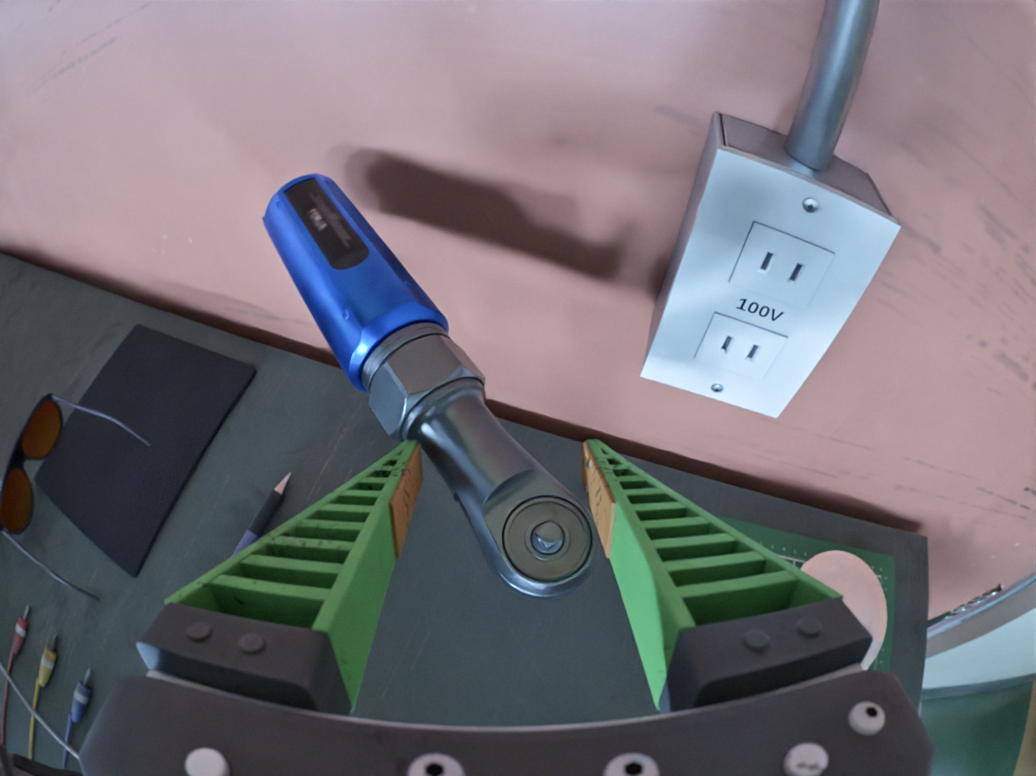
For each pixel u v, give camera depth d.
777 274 0.163
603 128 0.188
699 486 0.332
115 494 0.290
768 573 0.084
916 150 0.132
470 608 0.277
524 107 0.191
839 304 0.162
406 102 0.202
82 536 0.267
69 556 0.254
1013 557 0.295
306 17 0.171
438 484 0.325
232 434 0.337
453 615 0.273
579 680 0.252
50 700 0.174
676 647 0.067
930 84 0.106
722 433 0.315
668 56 0.152
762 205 0.146
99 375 0.356
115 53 0.190
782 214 0.145
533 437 0.351
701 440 0.328
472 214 0.246
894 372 0.222
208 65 0.199
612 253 0.238
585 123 0.188
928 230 0.155
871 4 0.082
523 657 0.260
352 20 0.170
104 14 0.160
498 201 0.235
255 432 0.339
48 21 0.149
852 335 0.218
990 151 0.108
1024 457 0.209
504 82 0.183
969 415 0.215
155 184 0.291
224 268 0.349
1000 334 0.166
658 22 0.142
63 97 0.224
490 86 0.186
